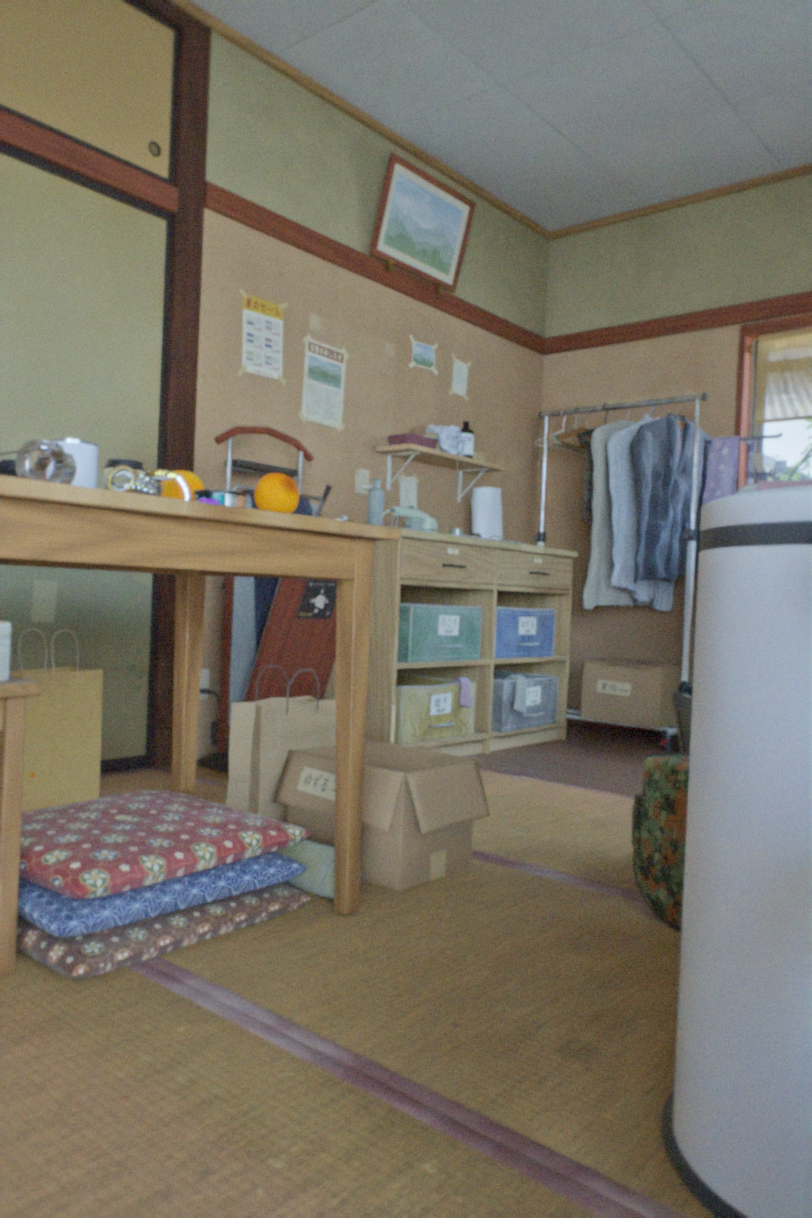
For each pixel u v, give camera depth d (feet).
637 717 12.220
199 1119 3.234
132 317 9.146
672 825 5.320
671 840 5.313
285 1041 3.812
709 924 2.924
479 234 13.478
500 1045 3.869
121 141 8.976
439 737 10.603
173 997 4.185
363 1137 3.167
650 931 5.301
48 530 3.829
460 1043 3.873
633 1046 3.908
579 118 11.344
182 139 9.425
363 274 11.522
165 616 9.497
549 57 10.099
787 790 2.678
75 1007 4.047
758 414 12.988
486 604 11.253
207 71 9.629
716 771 2.919
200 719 9.941
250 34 9.916
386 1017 4.085
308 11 9.482
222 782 8.889
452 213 12.467
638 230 13.890
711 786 2.944
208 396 9.852
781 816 2.690
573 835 7.437
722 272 13.032
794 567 2.679
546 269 14.916
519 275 14.323
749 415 12.940
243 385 10.213
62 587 8.685
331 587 9.421
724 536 2.927
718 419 13.029
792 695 2.674
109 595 9.072
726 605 2.902
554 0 9.141
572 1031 4.023
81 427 8.770
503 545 11.196
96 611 8.969
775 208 12.567
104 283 8.896
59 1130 3.136
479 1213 2.801
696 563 12.692
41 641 8.545
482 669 11.273
